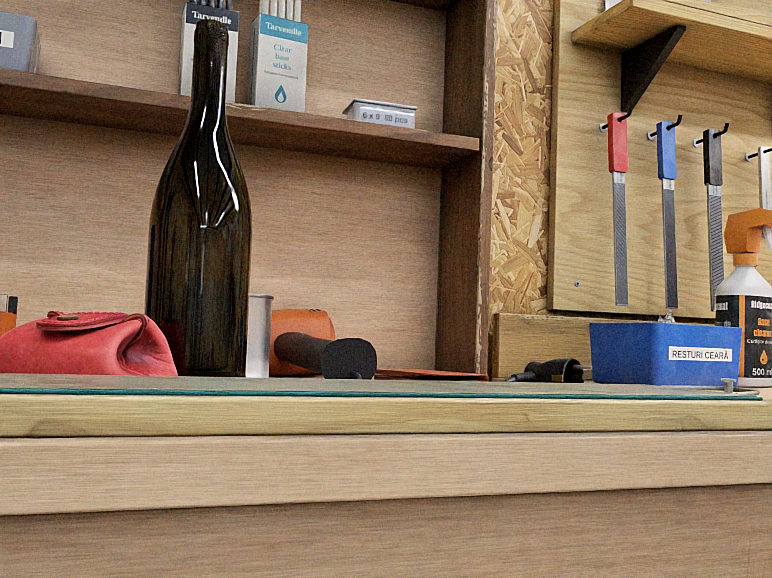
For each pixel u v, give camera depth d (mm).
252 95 881
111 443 326
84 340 485
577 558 432
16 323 842
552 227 1126
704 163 1185
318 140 906
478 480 387
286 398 365
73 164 871
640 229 1175
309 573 376
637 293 1167
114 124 869
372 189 1001
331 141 908
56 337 494
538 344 1077
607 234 1152
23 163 852
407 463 374
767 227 1065
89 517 341
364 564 386
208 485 339
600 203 1150
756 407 469
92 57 884
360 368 741
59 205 863
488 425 402
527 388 465
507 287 1109
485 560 411
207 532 359
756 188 1265
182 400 346
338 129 862
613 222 1104
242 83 946
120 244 885
